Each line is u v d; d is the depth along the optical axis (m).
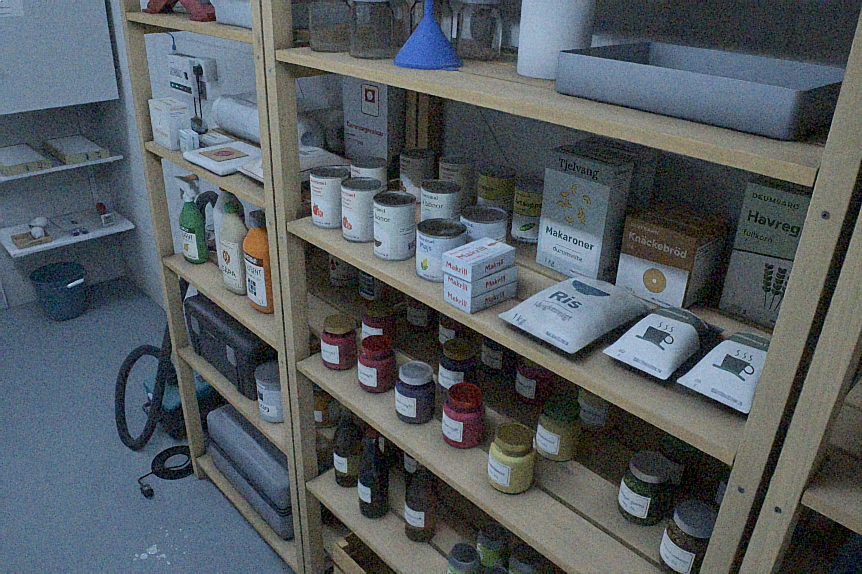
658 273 1.083
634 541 1.090
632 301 1.027
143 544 2.126
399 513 1.617
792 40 0.992
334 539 2.048
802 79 0.887
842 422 0.828
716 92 0.746
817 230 0.633
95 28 2.881
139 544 2.125
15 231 3.276
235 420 2.198
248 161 1.626
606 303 0.990
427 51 1.063
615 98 0.842
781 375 0.701
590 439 1.321
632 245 1.104
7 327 3.303
